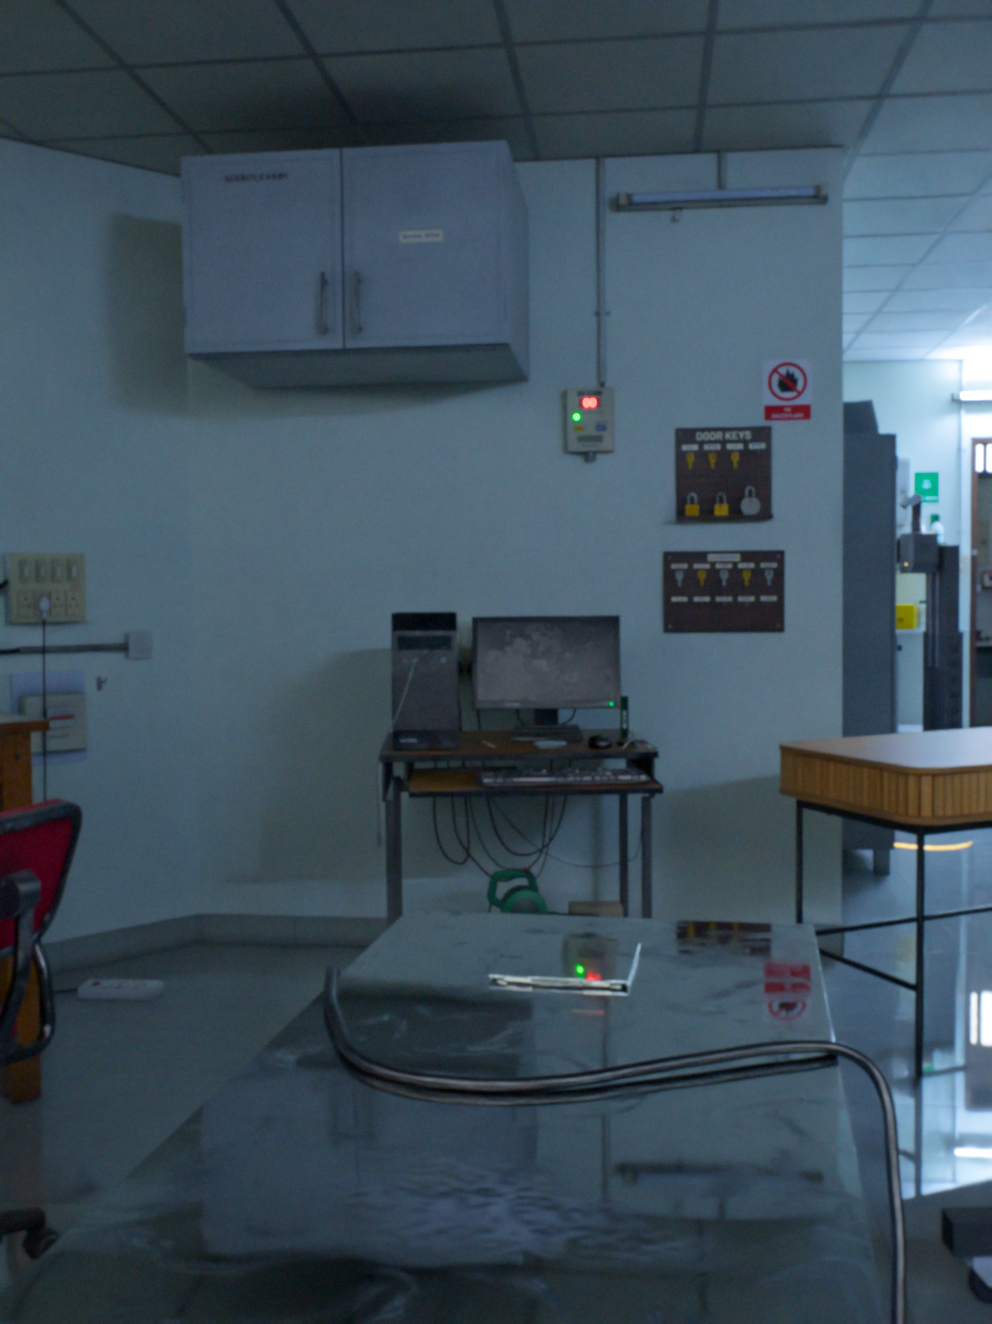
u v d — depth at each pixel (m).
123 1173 2.688
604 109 3.754
